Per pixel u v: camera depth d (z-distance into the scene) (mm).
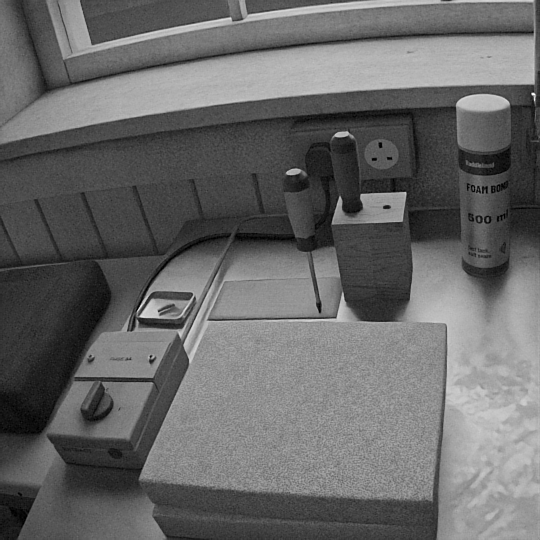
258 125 917
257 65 1008
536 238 881
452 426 641
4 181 1010
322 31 1059
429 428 539
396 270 772
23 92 1078
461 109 682
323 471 517
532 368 690
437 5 1007
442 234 910
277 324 666
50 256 1126
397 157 887
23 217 1065
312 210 692
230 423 566
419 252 881
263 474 520
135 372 669
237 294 847
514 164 926
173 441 555
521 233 894
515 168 930
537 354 706
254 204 1016
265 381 603
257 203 1014
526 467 592
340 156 696
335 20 1042
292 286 848
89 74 1133
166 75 1051
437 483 524
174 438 558
